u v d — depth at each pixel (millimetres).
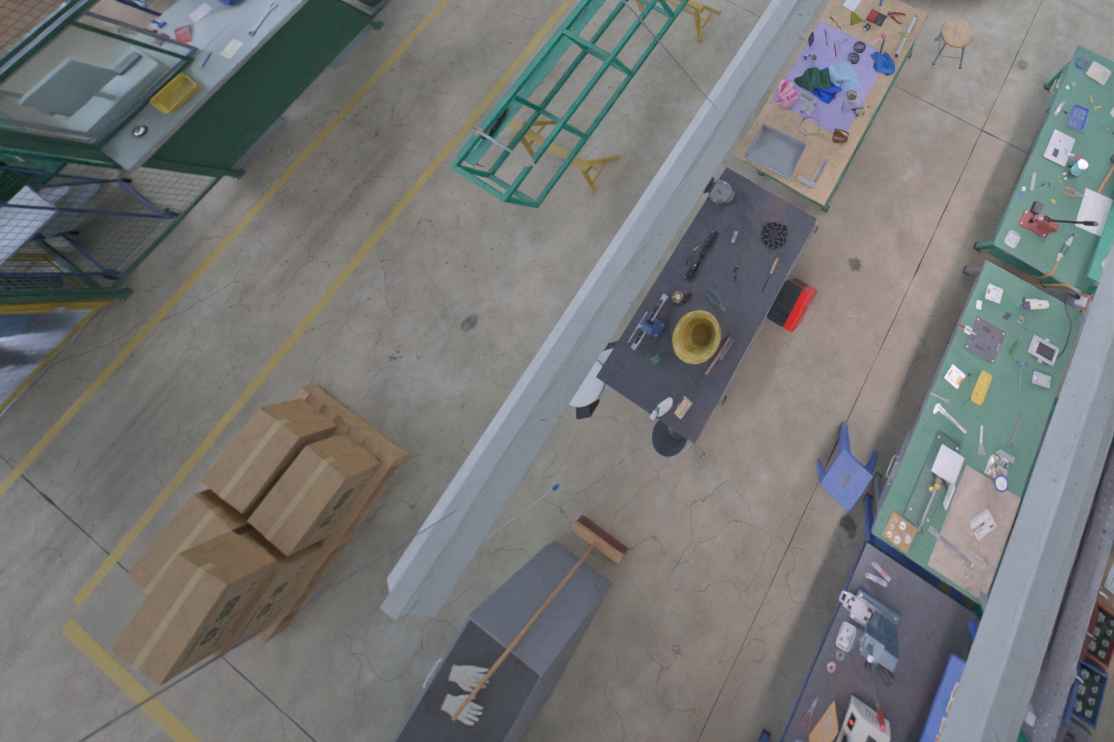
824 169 3946
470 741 2825
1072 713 2893
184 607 3132
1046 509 1749
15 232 3843
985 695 1588
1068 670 2367
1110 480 2717
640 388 3445
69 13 3444
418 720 2852
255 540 3526
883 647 2758
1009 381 3475
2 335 3873
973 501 3249
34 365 4204
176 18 4222
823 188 3898
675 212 2083
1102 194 3899
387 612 1608
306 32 4707
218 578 3186
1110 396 1822
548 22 5281
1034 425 3390
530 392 1812
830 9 4407
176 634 3089
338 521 3747
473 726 2845
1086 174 3949
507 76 5081
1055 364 3511
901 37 4324
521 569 3475
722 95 2186
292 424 3756
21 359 4218
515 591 3301
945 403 3429
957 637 3027
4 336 4225
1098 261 3259
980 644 1653
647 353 3515
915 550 3164
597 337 1931
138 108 3939
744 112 2238
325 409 4018
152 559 3445
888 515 3222
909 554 3157
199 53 4121
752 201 3862
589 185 4556
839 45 4294
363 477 3765
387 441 4016
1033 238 3787
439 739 2827
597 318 1933
